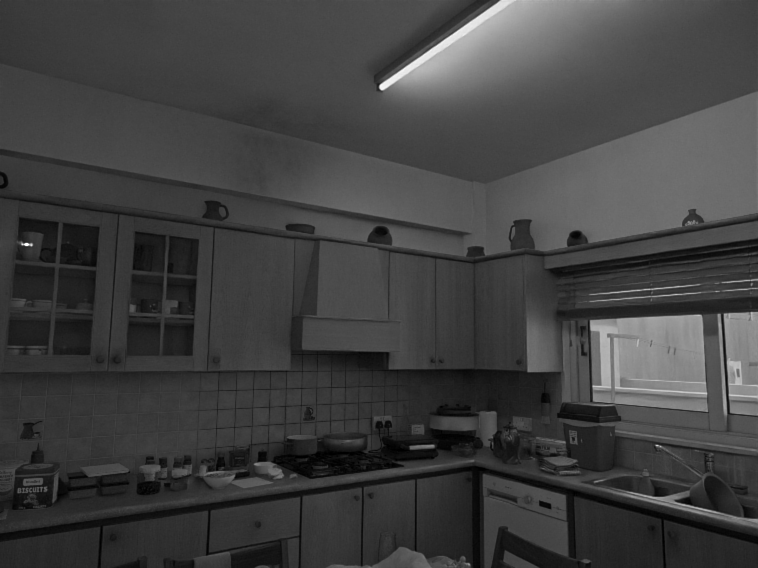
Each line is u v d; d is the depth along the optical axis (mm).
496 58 2482
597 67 2548
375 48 2413
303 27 2264
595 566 2638
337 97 2883
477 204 4246
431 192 4025
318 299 3020
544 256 3572
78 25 2270
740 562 2134
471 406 4073
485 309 3725
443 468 3185
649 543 2432
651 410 3148
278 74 2651
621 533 2543
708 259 2935
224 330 2811
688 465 2709
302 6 2126
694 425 2947
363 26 2251
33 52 2482
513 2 2085
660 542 2393
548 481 2875
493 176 4133
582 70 2577
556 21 2201
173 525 2354
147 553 2287
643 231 3199
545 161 3798
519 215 3998
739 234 2619
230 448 3114
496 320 3633
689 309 2868
